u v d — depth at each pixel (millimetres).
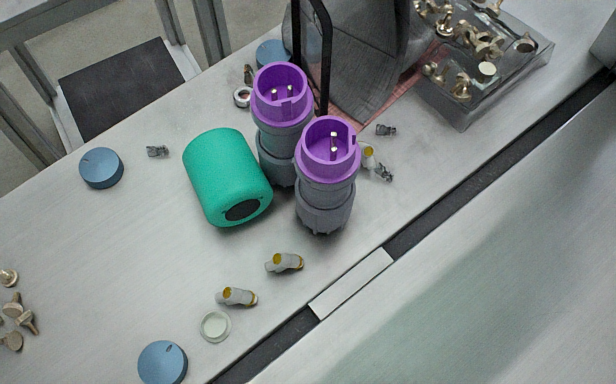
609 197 604
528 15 709
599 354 534
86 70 1334
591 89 677
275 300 554
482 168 631
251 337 539
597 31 701
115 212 592
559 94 659
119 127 635
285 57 655
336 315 548
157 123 638
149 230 584
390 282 563
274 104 457
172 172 612
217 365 528
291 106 464
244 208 551
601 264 572
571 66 676
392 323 546
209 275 564
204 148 546
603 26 705
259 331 541
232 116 643
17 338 527
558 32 698
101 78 1324
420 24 652
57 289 557
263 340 546
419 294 558
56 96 1422
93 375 523
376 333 542
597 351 535
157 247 576
